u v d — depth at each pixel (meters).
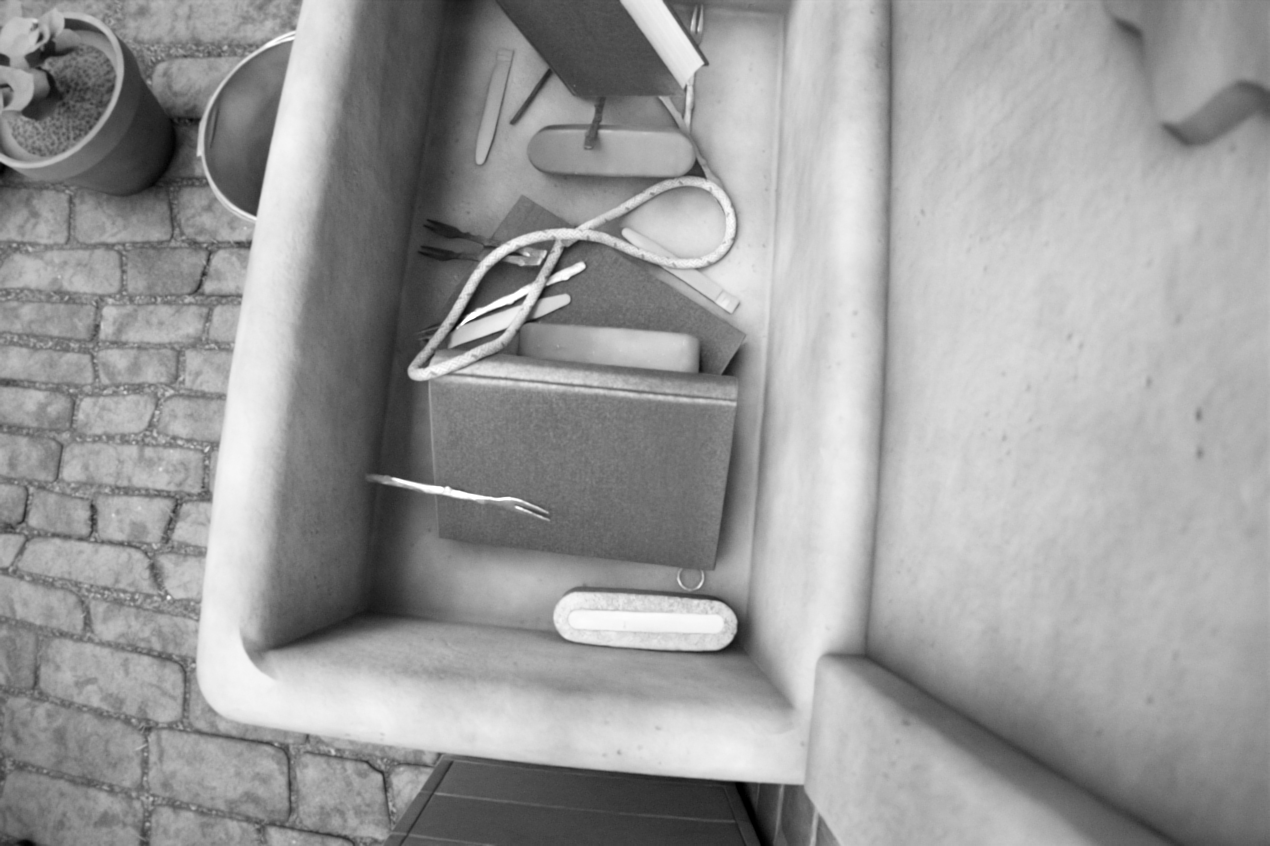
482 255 0.680
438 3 0.724
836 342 0.504
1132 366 0.240
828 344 0.508
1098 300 0.262
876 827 0.329
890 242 0.507
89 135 1.029
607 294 0.684
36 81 0.949
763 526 0.654
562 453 0.615
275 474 0.495
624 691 0.491
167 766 1.148
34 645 1.171
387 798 1.151
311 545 0.553
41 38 0.926
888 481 0.473
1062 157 0.292
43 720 1.156
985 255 0.360
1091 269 0.268
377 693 0.471
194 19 1.307
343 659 0.493
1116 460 0.244
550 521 0.643
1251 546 0.181
